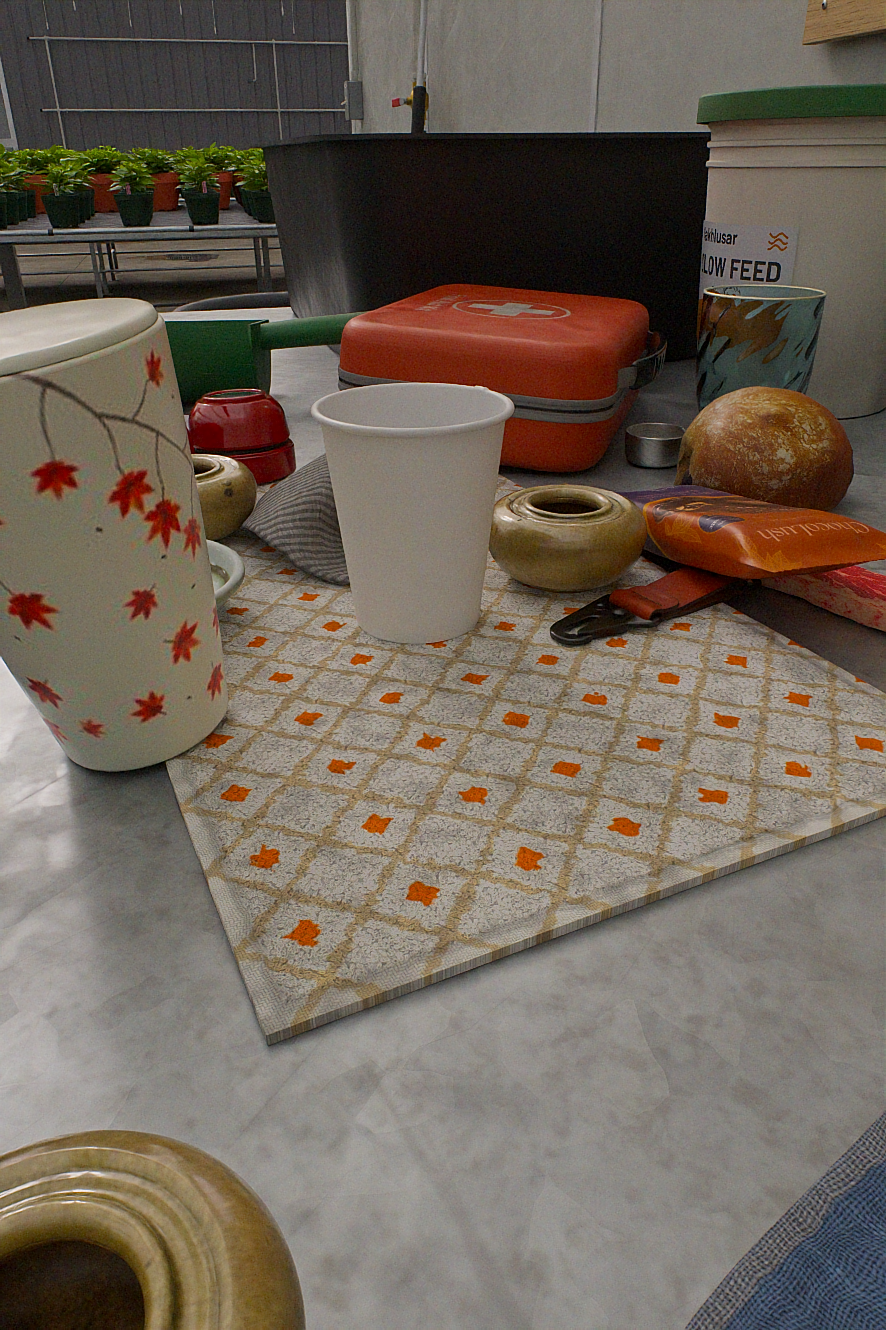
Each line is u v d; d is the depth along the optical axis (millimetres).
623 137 790
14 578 260
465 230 807
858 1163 189
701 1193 185
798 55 982
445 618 383
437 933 242
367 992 225
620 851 270
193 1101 204
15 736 335
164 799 301
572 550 402
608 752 315
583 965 237
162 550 276
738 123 658
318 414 352
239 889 258
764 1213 181
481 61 1952
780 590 437
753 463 509
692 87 1186
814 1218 179
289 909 251
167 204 5461
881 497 559
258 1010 221
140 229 4162
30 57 12864
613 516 418
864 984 231
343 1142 195
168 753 310
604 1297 168
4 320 262
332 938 241
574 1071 210
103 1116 201
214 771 308
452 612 383
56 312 264
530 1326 164
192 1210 147
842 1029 219
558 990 230
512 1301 168
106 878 268
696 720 333
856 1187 184
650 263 870
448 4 2120
